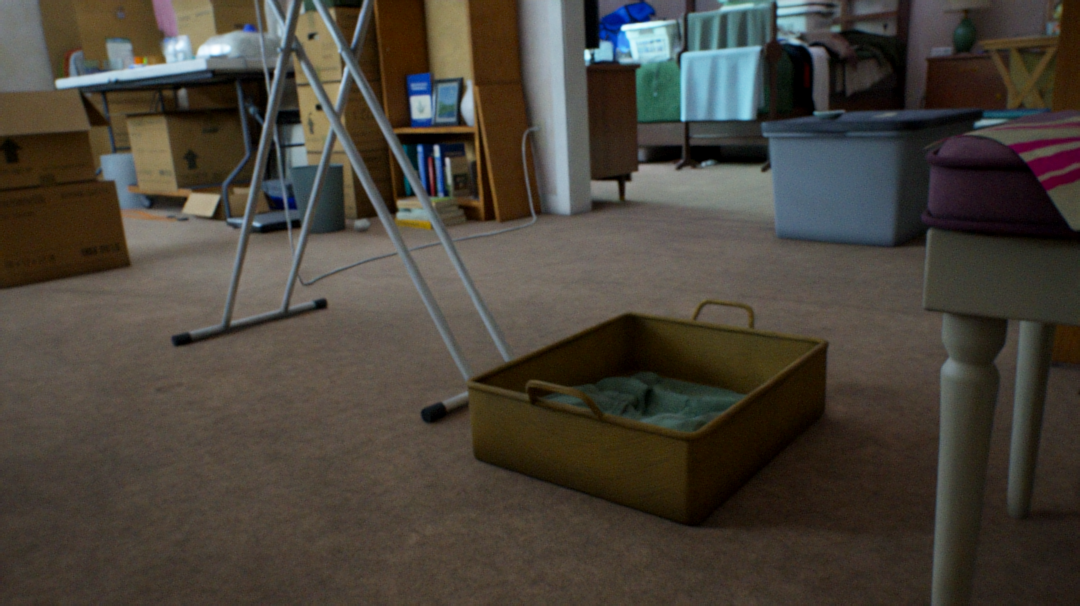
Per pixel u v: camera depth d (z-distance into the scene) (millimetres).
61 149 2671
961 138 585
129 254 3135
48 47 5486
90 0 5092
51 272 2695
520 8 3436
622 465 1007
